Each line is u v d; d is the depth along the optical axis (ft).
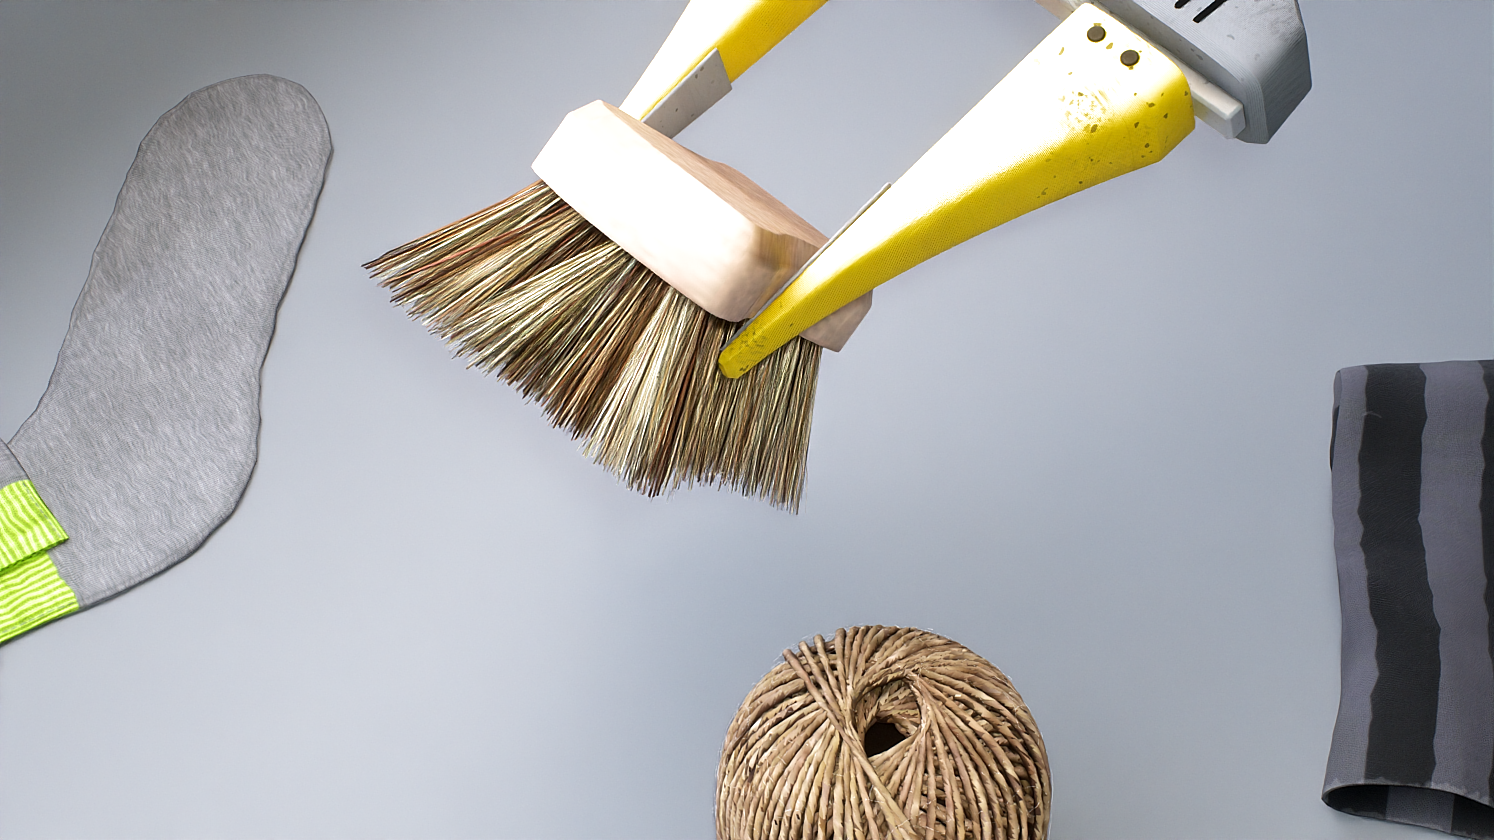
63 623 3.141
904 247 2.597
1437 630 3.063
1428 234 3.508
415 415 3.319
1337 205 3.534
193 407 3.309
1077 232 3.501
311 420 3.312
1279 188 3.549
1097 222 3.511
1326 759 3.065
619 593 3.177
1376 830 3.014
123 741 3.054
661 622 3.155
